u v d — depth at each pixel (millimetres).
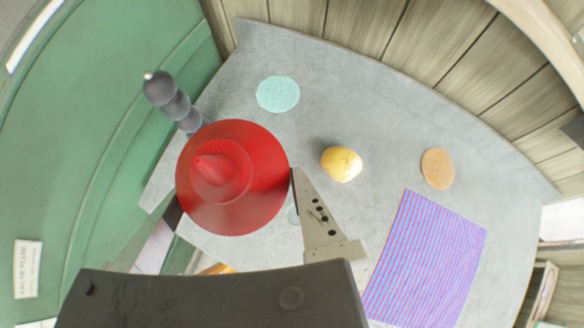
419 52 362
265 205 124
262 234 431
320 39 449
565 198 330
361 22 370
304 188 116
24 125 154
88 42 220
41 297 193
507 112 330
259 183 118
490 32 222
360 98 517
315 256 72
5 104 104
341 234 83
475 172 462
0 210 114
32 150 182
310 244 81
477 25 230
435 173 450
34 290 175
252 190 116
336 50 451
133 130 415
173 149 483
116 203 445
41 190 216
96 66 262
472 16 222
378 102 515
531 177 392
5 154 123
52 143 225
